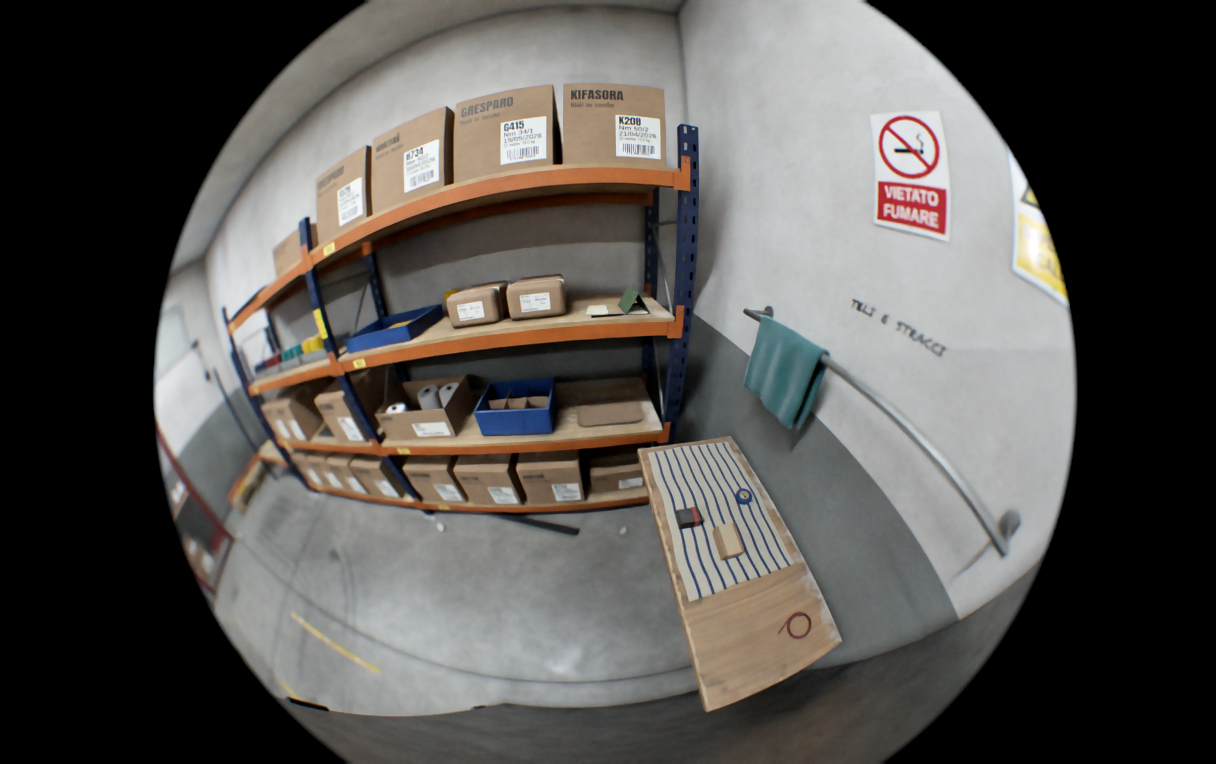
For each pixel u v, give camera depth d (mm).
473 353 1587
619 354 1744
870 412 422
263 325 888
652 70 724
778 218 628
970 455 144
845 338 486
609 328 1012
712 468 982
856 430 466
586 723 400
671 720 357
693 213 797
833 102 209
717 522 772
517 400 1360
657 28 484
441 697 483
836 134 272
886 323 353
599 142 633
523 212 1181
